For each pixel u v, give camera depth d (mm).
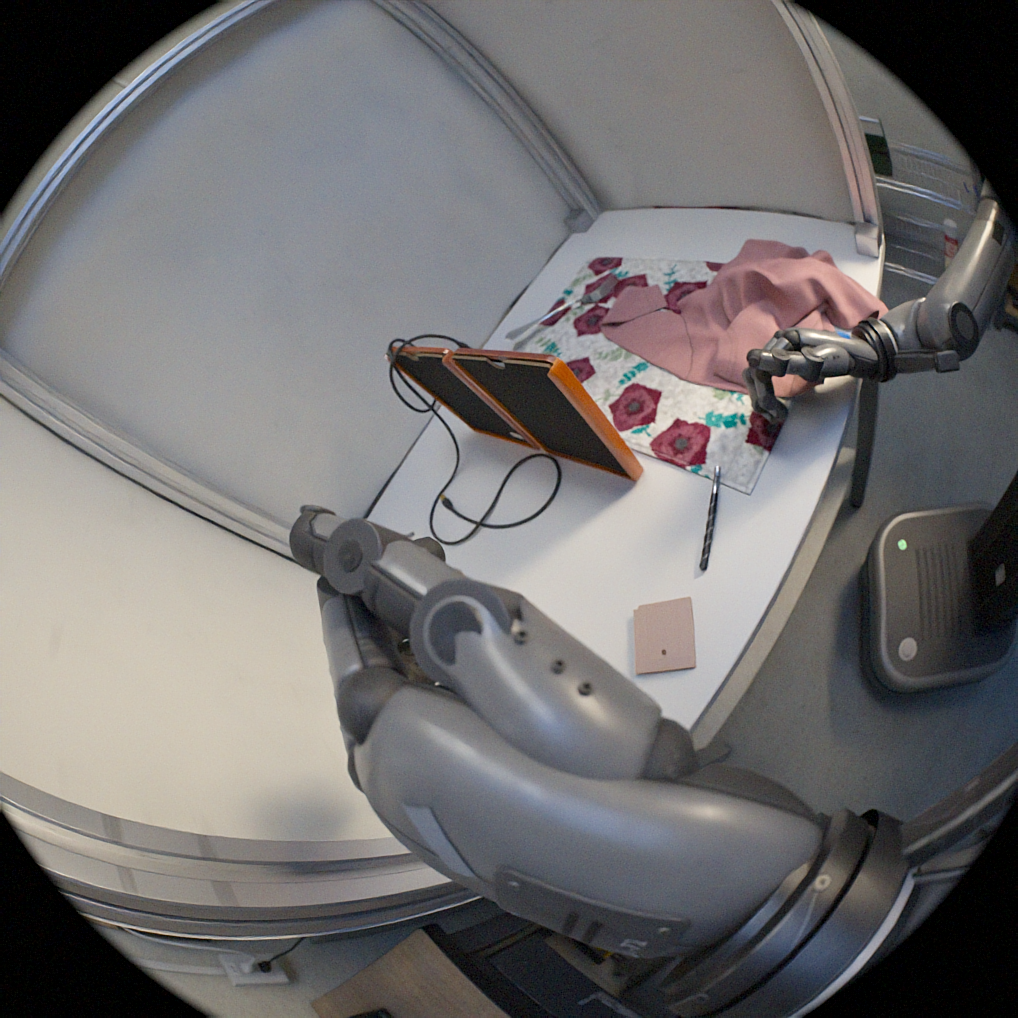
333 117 439
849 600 946
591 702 73
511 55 444
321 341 599
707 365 475
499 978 330
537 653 81
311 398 625
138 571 328
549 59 431
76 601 216
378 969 345
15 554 178
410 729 77
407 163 547
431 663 88
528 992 313
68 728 129
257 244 477
